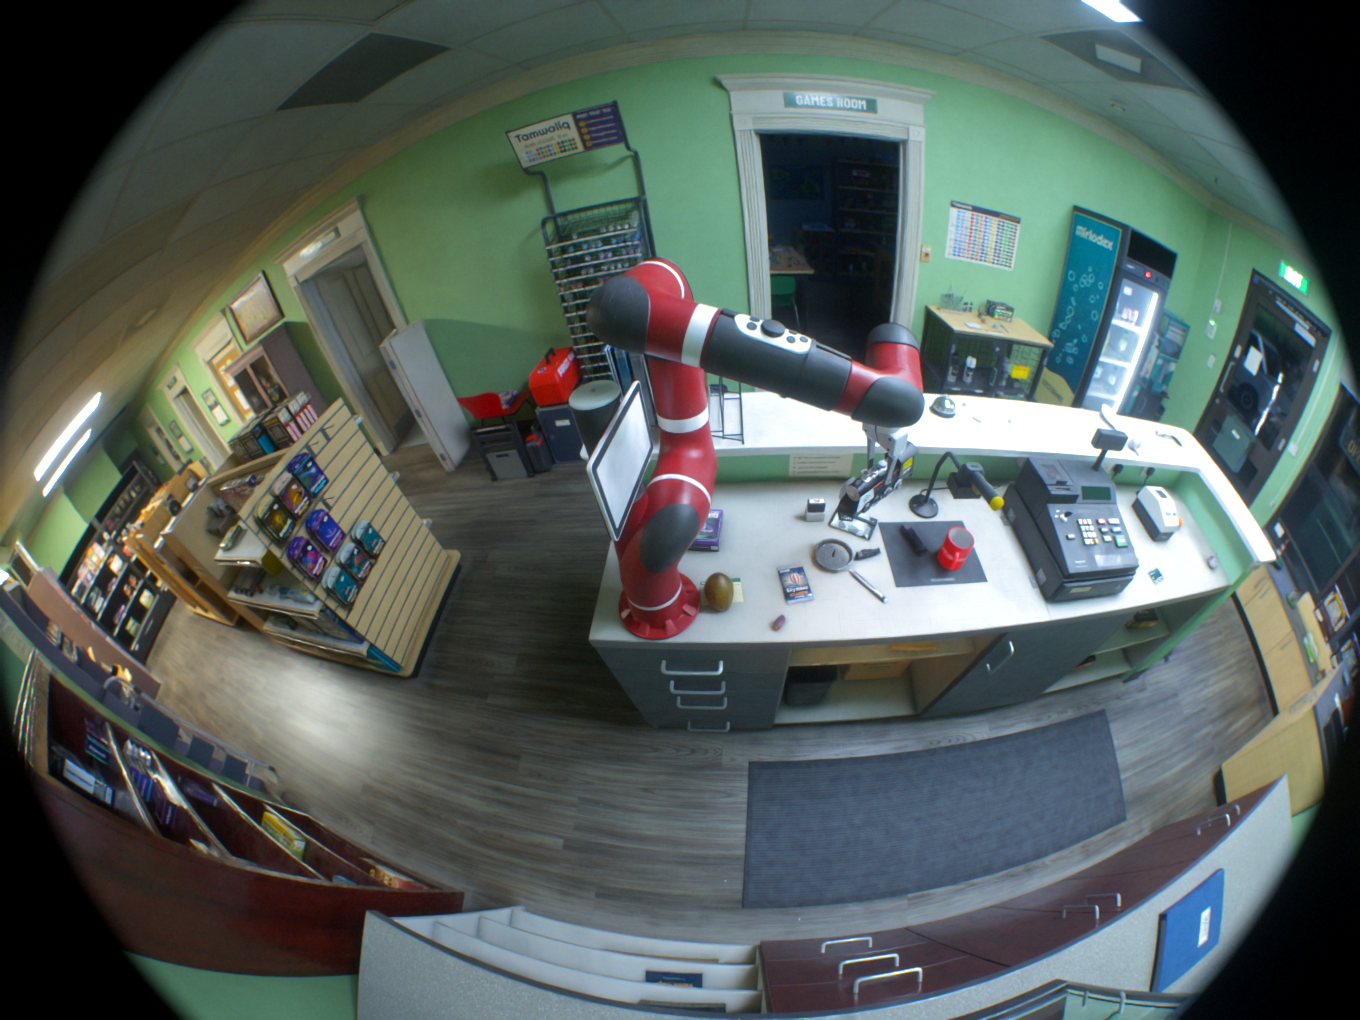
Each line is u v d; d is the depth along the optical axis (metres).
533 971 0.650
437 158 1.703
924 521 1.120
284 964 0.334
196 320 2.152
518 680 1.932
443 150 1.665
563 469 3.017
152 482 4.075
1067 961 0.274
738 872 1.254
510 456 2.883
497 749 1.694
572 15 0.737
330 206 1.784
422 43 0.623
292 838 0.923
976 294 2.168
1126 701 1.232
